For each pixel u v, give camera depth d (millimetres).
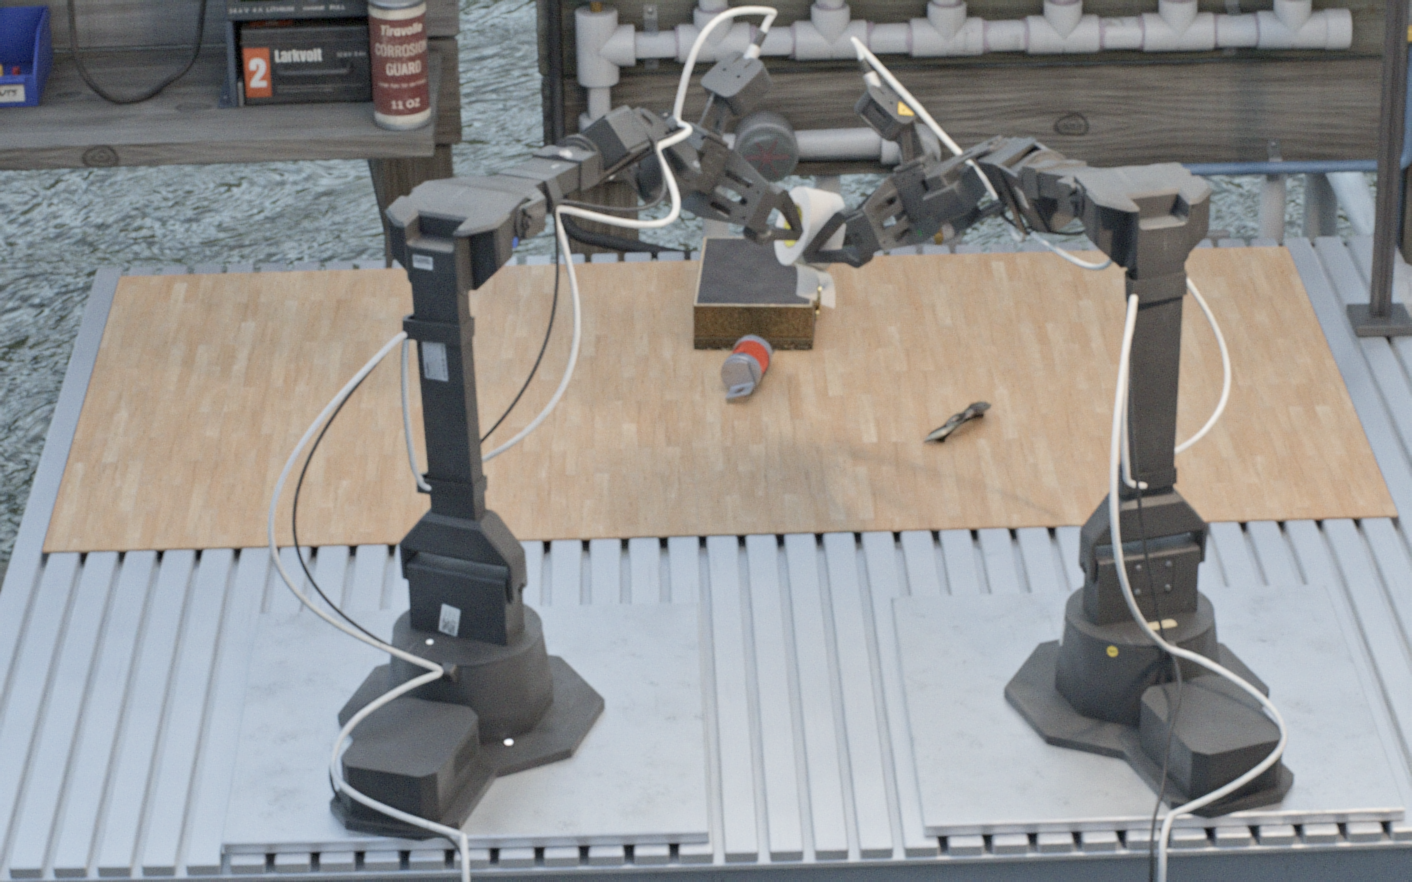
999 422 3674
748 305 3814
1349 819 3002
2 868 3006
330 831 3004
